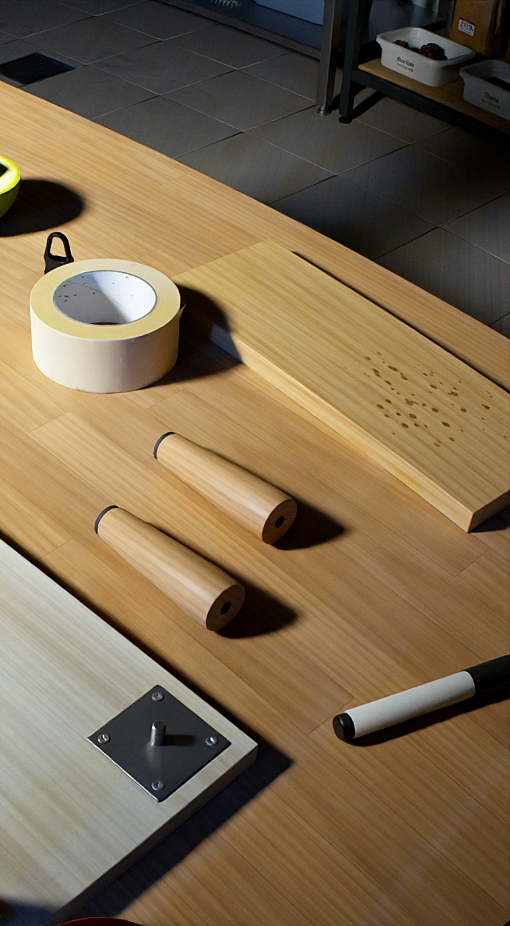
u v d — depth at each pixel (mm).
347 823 606
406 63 2747
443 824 600
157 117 3016
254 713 657
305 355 842
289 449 802
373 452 786
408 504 760
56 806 605
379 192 2697
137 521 727
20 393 859
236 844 603
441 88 2729
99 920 462
